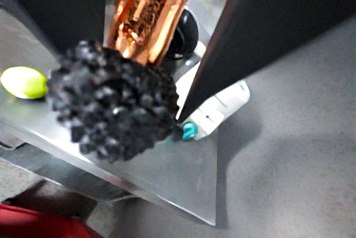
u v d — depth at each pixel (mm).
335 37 312
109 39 210
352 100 210
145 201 576
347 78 236
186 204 186
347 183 163
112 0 323
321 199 171
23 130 119
